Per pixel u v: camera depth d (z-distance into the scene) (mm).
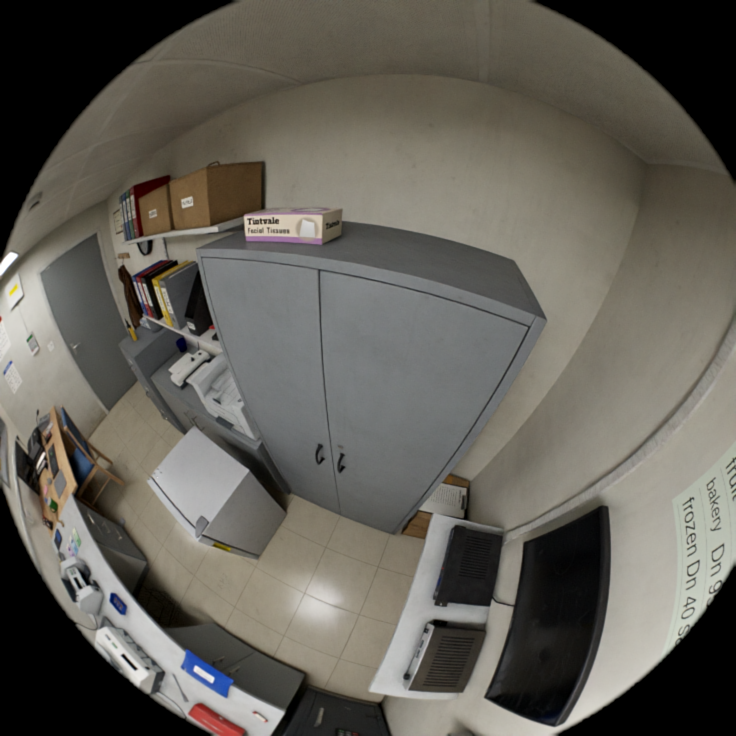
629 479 327
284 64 236
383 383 566
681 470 181
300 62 244
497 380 458
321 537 1498
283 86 383
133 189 503
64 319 870
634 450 344
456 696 269
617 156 275
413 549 1504
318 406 720
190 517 748
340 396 651
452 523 845
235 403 992
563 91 177
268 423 943
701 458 137
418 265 430
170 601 694
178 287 928
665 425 254
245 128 533
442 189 590
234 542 963
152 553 967
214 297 571
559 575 333
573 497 511
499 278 459
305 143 572
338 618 1060
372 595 1221
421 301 409
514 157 448
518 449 1019
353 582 1280
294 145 581
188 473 897
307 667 711
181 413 1466
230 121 503
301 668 694
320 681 631
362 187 651
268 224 462
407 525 1463
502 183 516
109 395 1708
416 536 1546
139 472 1421
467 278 417
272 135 556
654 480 248
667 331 293
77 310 1035
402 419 628
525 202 526
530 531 632
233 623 834
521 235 596
